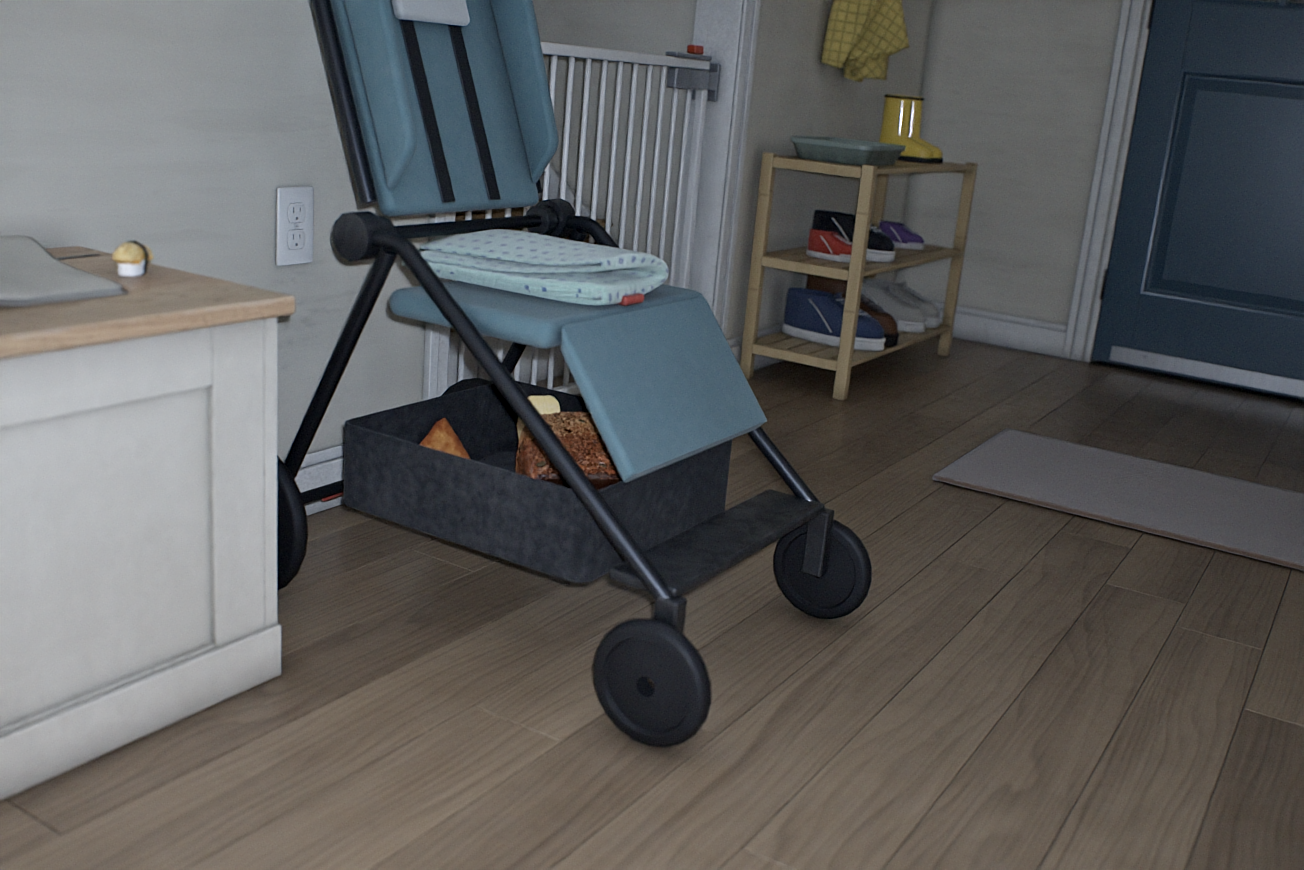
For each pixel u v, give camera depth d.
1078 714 1.564
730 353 1.695
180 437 1.299
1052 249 3.773
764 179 3.034
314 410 1.612
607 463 1.692
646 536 1.579
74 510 1.208
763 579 1.904
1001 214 3.833
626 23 3.013
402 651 1.571
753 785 1.343
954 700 1.573
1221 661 1.754
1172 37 3.482
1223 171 3.484
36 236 1.502
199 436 1.320
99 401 1.197
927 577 1.970
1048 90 3.688
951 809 1.329
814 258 3.155
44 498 1.176
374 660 1.541
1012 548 2.133
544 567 1.499
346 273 1.963
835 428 2.785
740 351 3.174
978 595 1.916
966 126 3.836
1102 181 3.650
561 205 1.835
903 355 3.632
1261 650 1.803
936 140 3.894
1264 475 2.724
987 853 1.255
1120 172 3.627
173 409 1.284
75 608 1.233
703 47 2.819
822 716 1.504
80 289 1.240
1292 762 1.486
